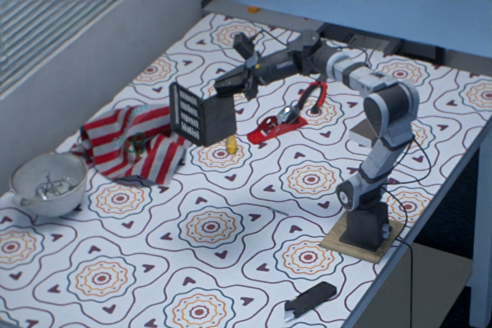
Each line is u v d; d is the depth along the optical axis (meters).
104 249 2.558
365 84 2.211
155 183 2.726
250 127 2.877
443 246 3.822
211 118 2.411
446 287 3.328
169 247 2.553
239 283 2.456
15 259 2.547
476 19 0.478
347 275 2.459
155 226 2.609
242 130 2.869
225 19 3.272
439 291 3.317
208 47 3.165
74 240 2.586
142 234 2.590
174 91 2.405
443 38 0.492
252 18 3.382
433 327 3.212
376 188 2.445
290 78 3.032
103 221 2.631
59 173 2.700
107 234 2.596
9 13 2.729
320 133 2.844
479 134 2.827
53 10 2.863
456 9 0.480
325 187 2.685
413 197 2.643
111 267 2.513
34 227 2.626
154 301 2.427
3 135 2.800
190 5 3.393
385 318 3.246
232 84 2.400
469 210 3.953
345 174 2.718
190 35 3.216
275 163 2.762
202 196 2.682
